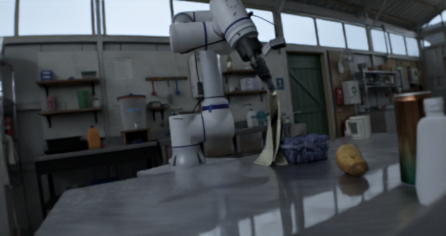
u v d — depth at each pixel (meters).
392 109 4.290
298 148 0.621
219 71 1.339
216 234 0.288
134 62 2.912
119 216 0.383
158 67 3.038
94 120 2.683
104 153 2.294
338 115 4.457
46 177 2.481
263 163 0.683
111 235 0.310
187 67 3.209
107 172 2.768
